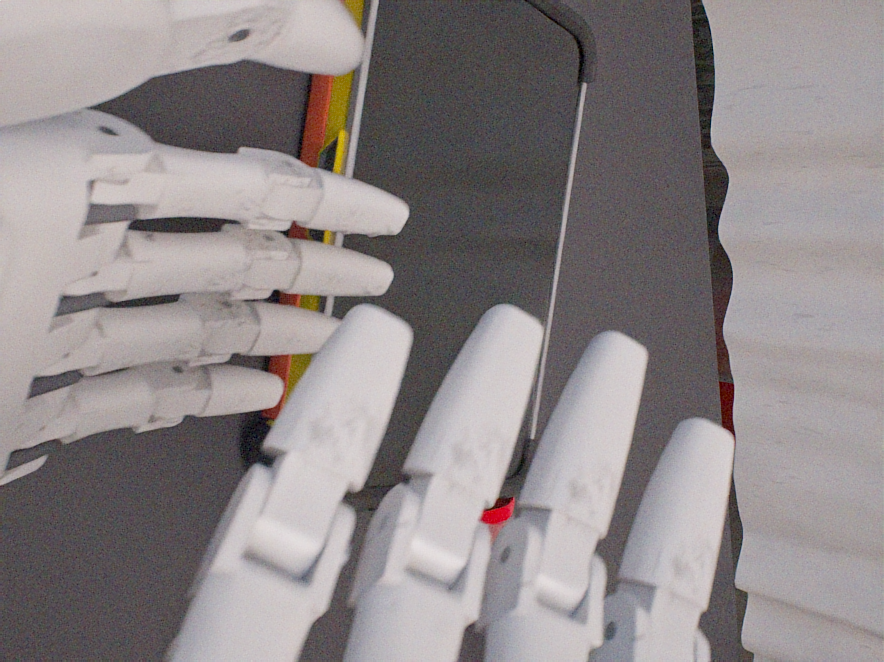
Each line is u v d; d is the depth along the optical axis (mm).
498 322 113
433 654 90
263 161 162
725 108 524
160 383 179
